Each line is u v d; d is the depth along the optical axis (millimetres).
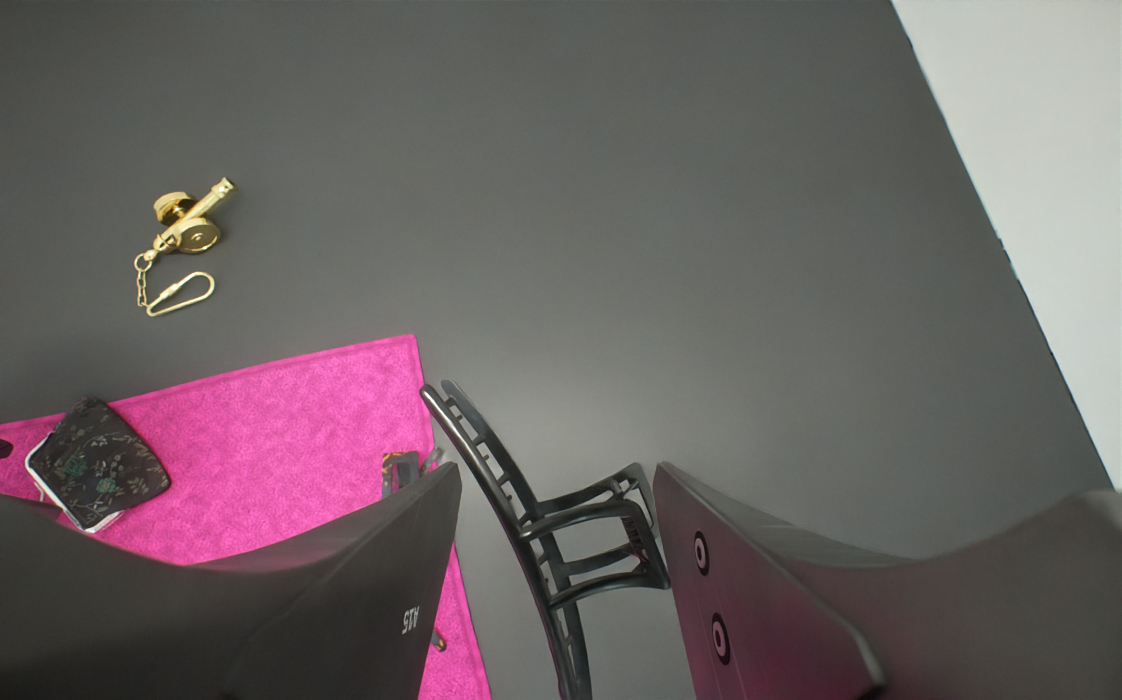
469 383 439
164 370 424
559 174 491
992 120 490
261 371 425
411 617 102
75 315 429
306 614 61
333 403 423
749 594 79
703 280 476
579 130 503
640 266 474
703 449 439
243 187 466
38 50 483
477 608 398
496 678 388
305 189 469
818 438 448
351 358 432
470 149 490
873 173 515
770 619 72
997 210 504
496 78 511
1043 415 468
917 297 487
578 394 443
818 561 63
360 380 429
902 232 502
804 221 497
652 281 472
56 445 390
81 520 381
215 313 438
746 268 481
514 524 132
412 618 102
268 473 407
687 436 441
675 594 123
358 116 490
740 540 81
